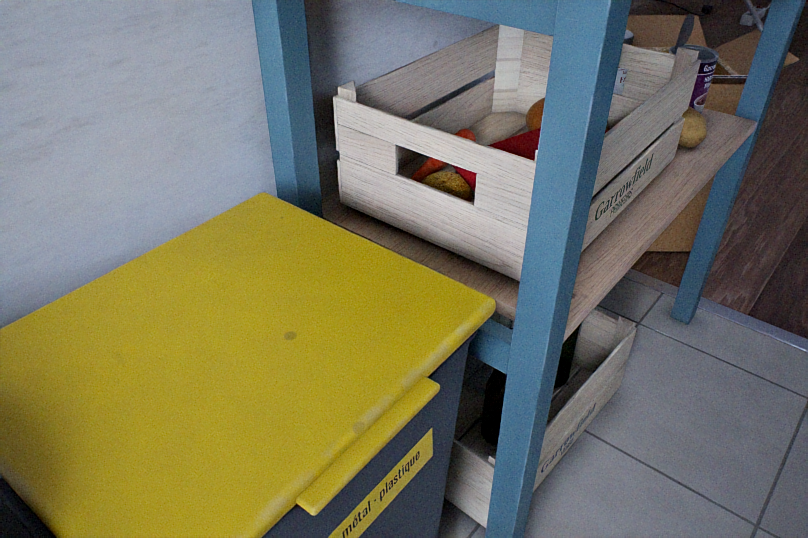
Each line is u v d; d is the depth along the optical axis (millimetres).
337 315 554
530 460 760
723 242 1611
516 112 1085
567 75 492
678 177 938
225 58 700
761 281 1486
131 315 554
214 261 617
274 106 741
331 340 529
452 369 575
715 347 1313
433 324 545
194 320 549
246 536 395
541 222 573
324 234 653
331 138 881
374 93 823
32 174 587
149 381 493
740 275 1504
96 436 452
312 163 793
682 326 1363
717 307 1408
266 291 580
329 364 508
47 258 629
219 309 561
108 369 503
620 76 1103
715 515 1012
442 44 996
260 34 698
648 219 848
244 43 712
